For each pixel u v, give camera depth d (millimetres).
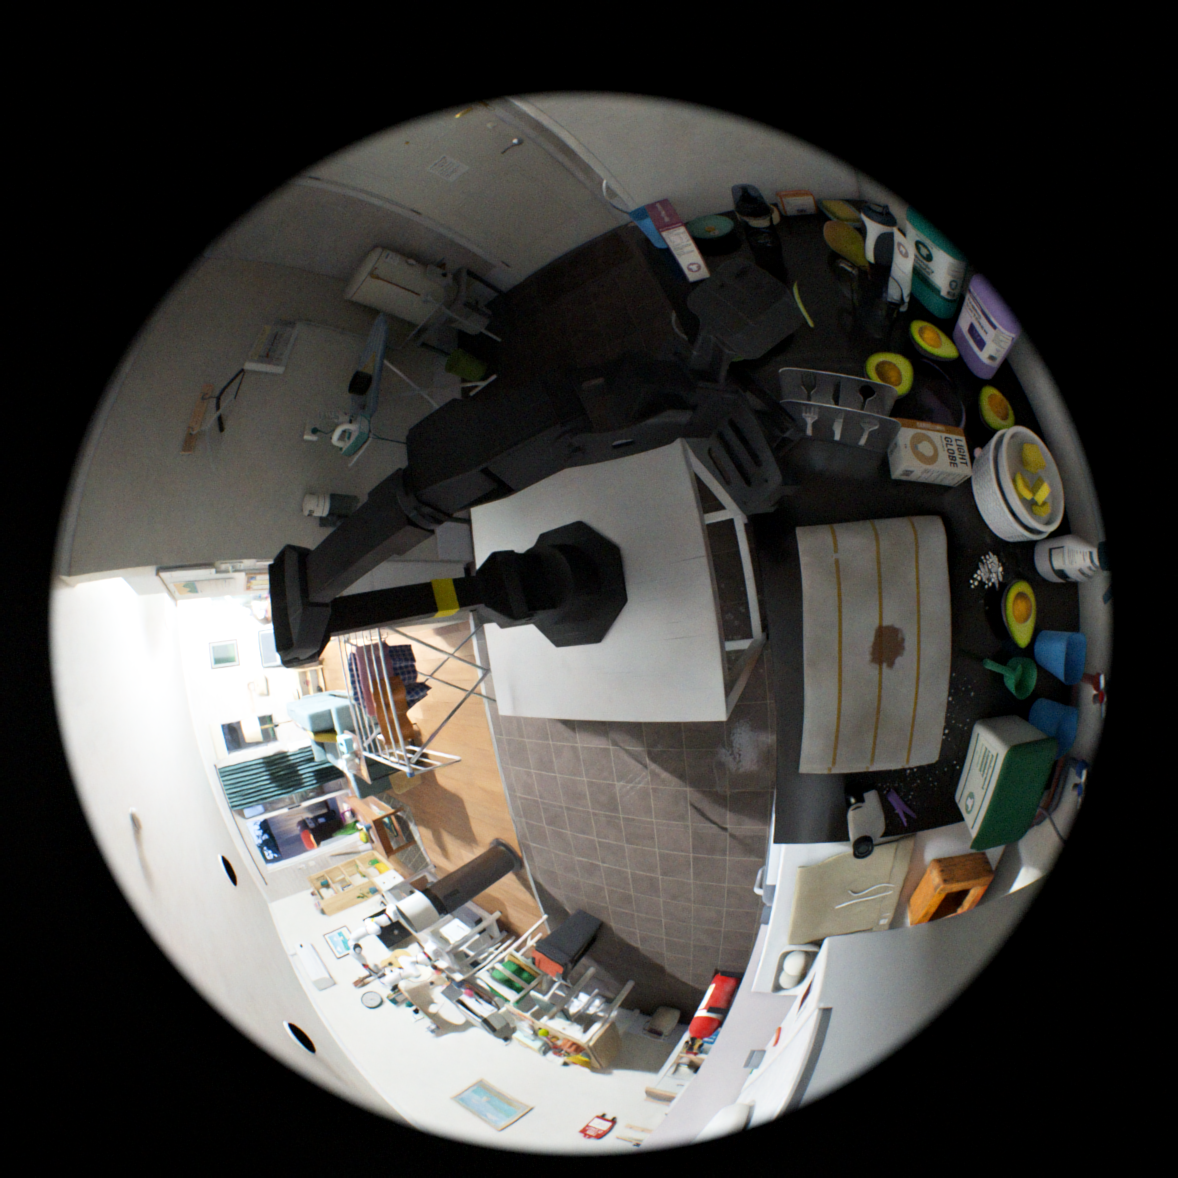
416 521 190
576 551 546
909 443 239
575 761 1773
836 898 378
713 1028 394
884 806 325
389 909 2277
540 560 520
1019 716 185
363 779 2524
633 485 513
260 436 970
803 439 365
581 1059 1104
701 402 169
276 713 3783
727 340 120
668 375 154
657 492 493
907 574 304
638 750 1561
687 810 1439
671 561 493
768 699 1223
